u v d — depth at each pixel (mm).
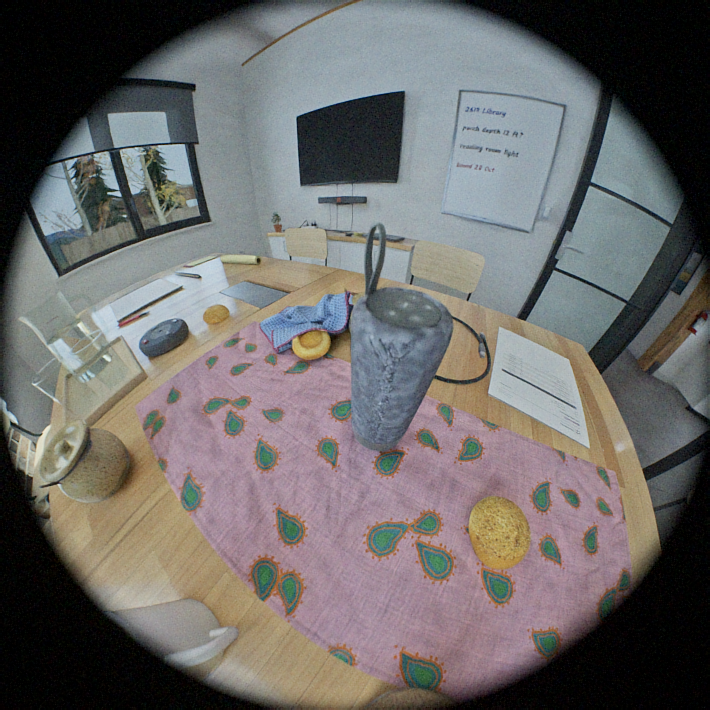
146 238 1327
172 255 1621
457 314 497
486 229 1294
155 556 101
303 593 109
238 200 2014
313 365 331
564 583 84
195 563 110
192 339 379
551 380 308
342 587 116
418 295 134
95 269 968
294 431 237
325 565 130
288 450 217
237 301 522
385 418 152
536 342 416
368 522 162
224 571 112
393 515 167
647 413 891
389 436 179
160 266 1548
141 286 708
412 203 1465
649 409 918
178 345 361
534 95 521
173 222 1493
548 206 918
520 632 64
